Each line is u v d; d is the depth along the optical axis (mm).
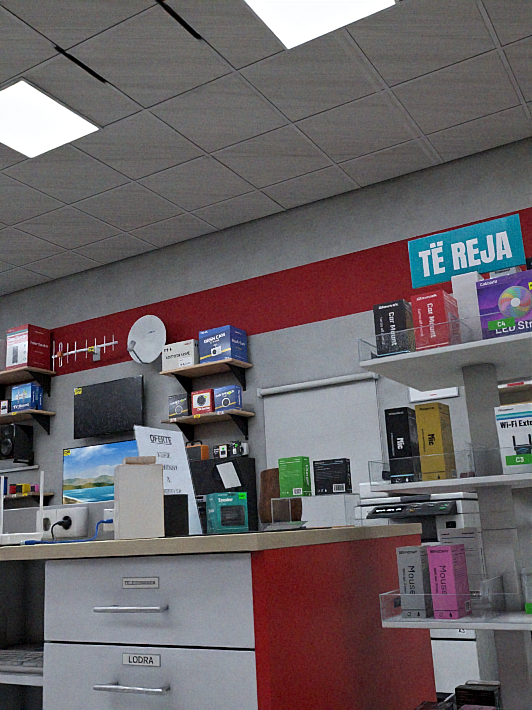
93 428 5790
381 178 4936
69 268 6253
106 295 6129
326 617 1462
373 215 4963
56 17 3248
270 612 1283
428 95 4002
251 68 3681
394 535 1855
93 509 2071
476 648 3440
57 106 3891
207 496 2029
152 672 1375
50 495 6045
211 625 1328
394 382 4667
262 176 4815
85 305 6236
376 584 1705
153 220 5394
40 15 3230
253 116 4110
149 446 1952
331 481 1764
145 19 3290
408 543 1932
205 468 4981
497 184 4553
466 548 1627
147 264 5953
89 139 4252
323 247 5121
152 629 1393
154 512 1596
